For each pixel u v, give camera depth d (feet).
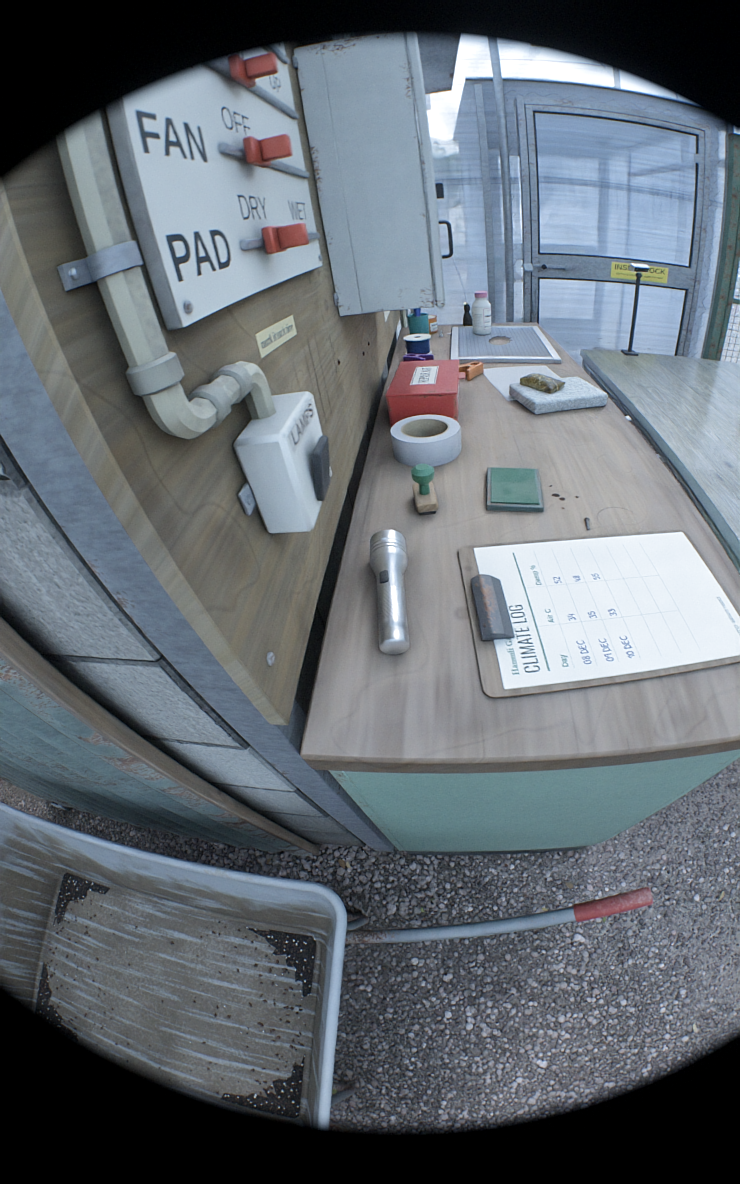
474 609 1.569
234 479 0.944
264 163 0.735
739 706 1.159
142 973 1.881
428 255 1.640
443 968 2.650
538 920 1.825
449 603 1.618
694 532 1.761
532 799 1.752
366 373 2.611
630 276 6.419
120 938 2.051
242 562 0.985
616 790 1.673
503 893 3.057
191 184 0.553
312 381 1.512
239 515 0.972
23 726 1.364
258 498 1.023
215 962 1.993
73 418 0.496
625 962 2.439
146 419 0.622
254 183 0.794
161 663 1.138
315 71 0.954
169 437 0.690
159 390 0.567
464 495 2.101
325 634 1.575
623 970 2.397
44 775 2.286
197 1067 1.416
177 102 0.418
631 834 3.250
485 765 1.203
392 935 2.033
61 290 0.394
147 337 0.513
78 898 2.232
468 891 3.114
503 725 1.250
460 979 2.559
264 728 1.288
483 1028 2.224
